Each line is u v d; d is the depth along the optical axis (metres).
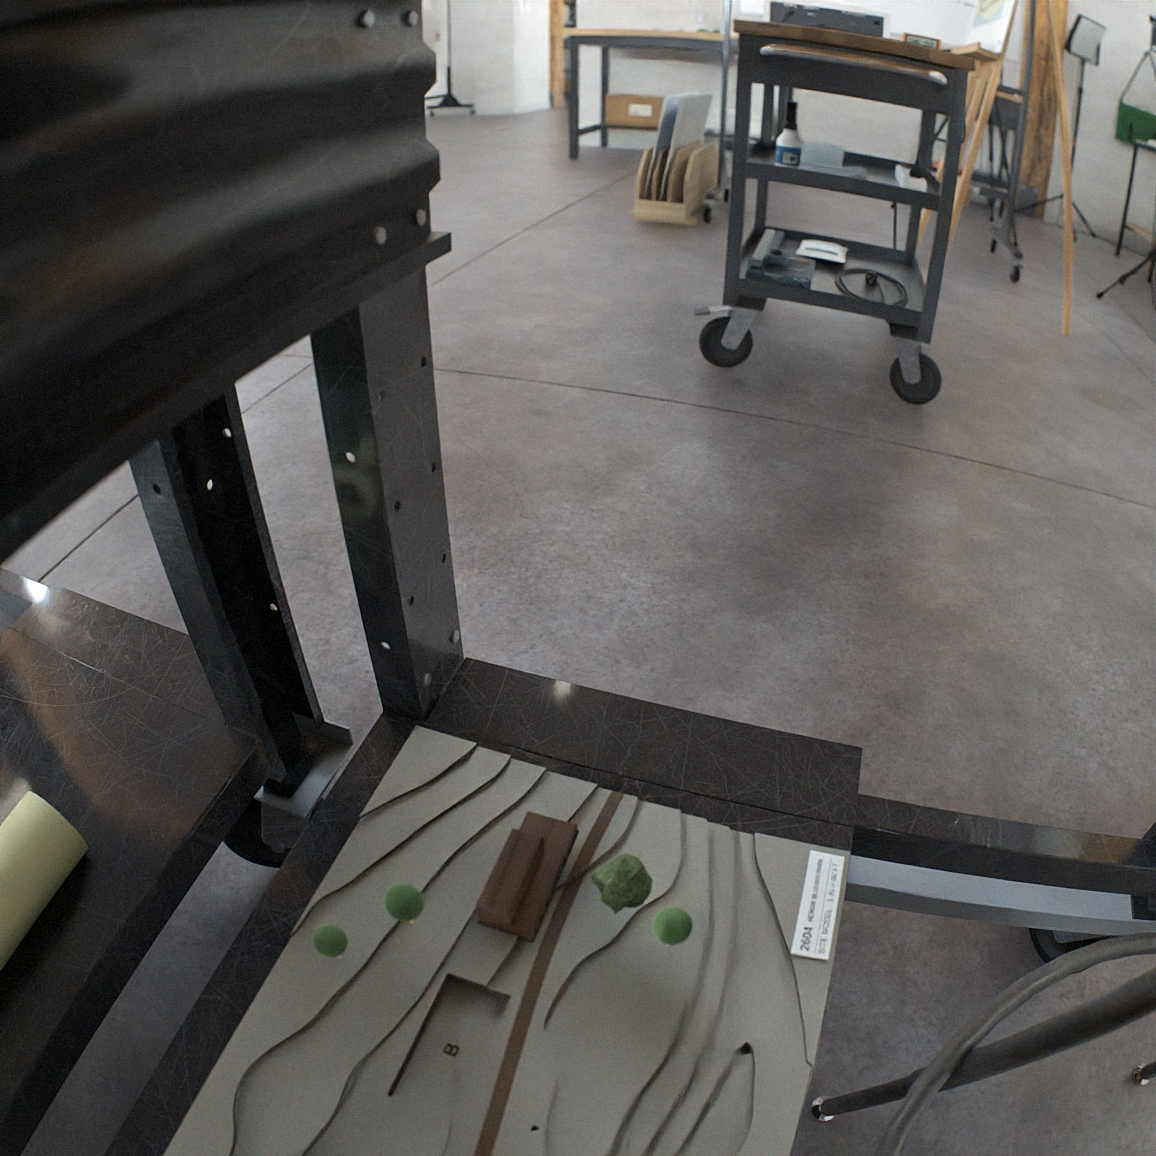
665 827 0.473
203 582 0.465
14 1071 0.313
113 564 1.138
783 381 1.673
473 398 1.582
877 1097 0.439
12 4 0.125
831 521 1.235
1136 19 3.065
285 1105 0.312
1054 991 0.586
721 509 1.258
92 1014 0.383
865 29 1.372
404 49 0.330
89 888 0.436
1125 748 0.828
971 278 2.593
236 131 0.249
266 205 0.275
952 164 1.245
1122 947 0.388
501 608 1.063
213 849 0.515
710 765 0.545
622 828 0.470
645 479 1.328
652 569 1.132
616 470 1.351
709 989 0.389
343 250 0.347
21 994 0.359
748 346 1.675
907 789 0.811
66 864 0.421
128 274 0.217
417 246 0.393
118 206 0.210
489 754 0.505
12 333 0.178
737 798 0.521
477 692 0.602
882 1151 0.312
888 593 1.089
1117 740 0.840
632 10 4.354
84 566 1.134
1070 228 1.935
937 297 1.423
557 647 1.003
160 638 0.642
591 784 0.494
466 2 7.122
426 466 0.502
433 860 0.442
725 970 0.398
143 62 0.193
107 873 0.448
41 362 0.192
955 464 1.401
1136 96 3.421
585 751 0.557
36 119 0.158
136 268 0.220
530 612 1.057
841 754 0.549
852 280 1.701
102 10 0.166
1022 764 0.826
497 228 2.834
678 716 0.583
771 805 0.516
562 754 0.555
